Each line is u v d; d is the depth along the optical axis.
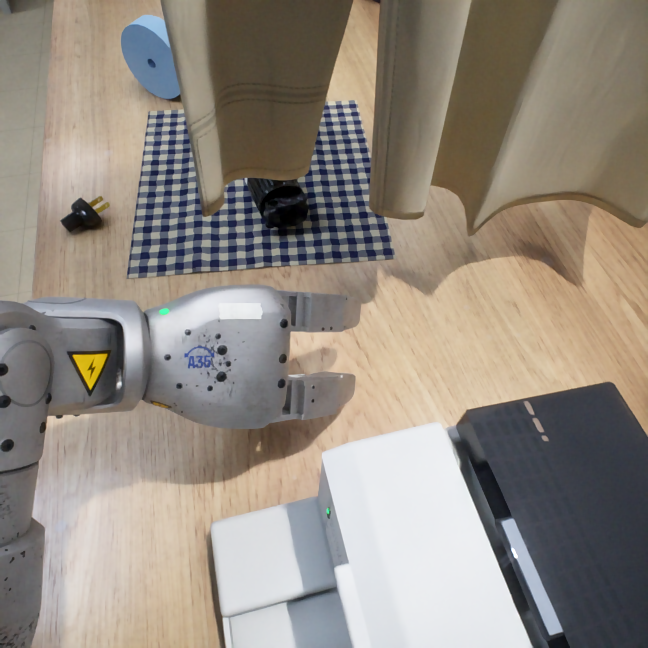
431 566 0.221
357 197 0.544
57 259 0.488
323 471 0.261
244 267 0.486
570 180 0.407
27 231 1.735
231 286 0.277
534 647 0.236
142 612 0.326
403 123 0.276
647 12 0.298
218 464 0.381
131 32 0.577
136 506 0.362
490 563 0.223
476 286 0.481
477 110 0.345
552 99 0.331
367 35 0.733
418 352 0.439
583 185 0.412
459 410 0.409
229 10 0.262
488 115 0.335
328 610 0.310
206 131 0.278
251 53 0.284
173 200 0.535
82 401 0.229
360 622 0.214
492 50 0.308
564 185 0.411
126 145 0.585
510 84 0.300
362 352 0.438
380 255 0.499
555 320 0.461
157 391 0.254
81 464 0.378
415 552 0.224
